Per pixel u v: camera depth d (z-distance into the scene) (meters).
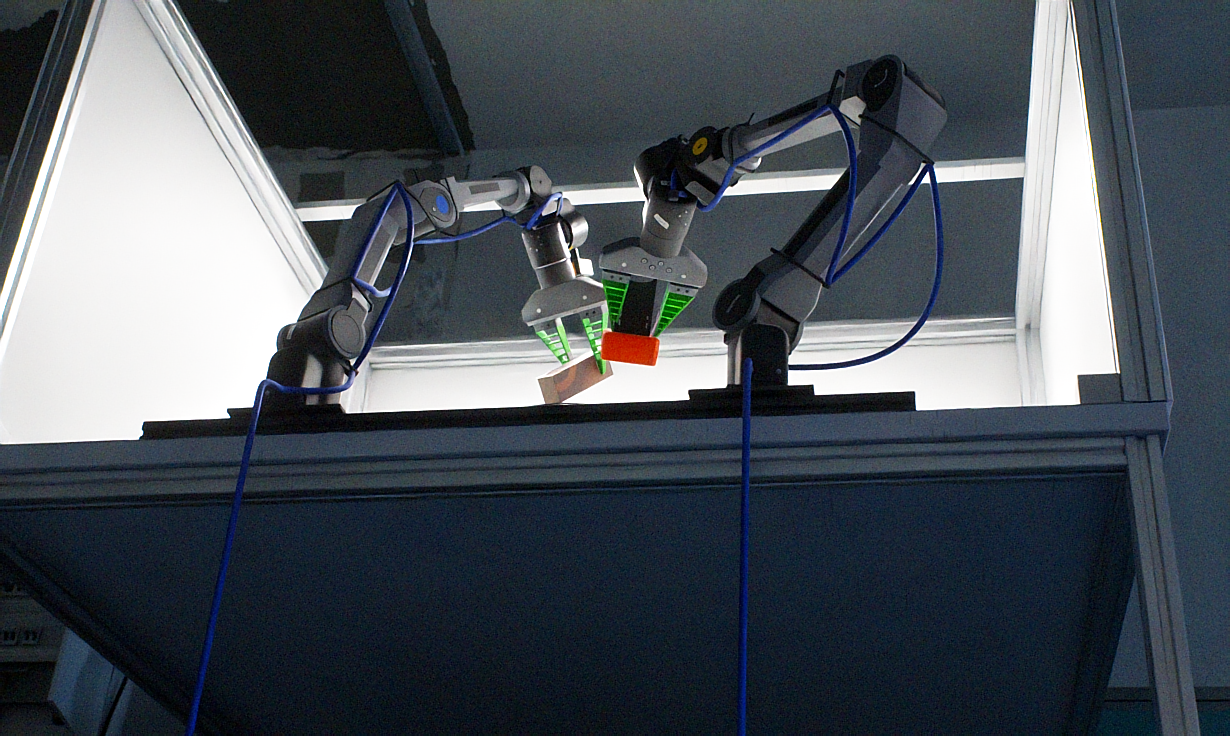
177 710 2.258
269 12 3.975
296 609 1.987
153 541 1.834
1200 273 3.821
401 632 2.034
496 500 1.696
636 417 1.609
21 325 1.940
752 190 2.623
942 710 2.173
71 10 2.068
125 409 2.190
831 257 1.680
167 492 1.654
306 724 2.369
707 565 1.809
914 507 1.658
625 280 1.981
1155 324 1.553
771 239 4.075
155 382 2.282
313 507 1.734
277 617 2.013
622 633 1.997
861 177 1.650
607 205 4.218
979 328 2.877
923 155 1.655
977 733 2.245
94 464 1.677
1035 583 1.803
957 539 1.717
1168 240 3.885
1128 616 3.398
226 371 2.523
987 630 1.927
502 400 3.016
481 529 1.759
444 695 2.228
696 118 4.228
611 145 4.327
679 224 1.906
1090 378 1.535
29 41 4.113
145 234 2.271
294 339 1.778
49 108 1.990
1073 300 2.276
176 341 2.354
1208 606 3.382
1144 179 3.992
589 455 1.592
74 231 2.075
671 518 1.711
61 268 2.039
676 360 2.998
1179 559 3.448
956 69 4.014
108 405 2.144
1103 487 1.598
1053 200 2.501
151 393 2.268
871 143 1.653
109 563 1.895
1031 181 2.502
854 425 1.548
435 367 3.083
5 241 1.881
